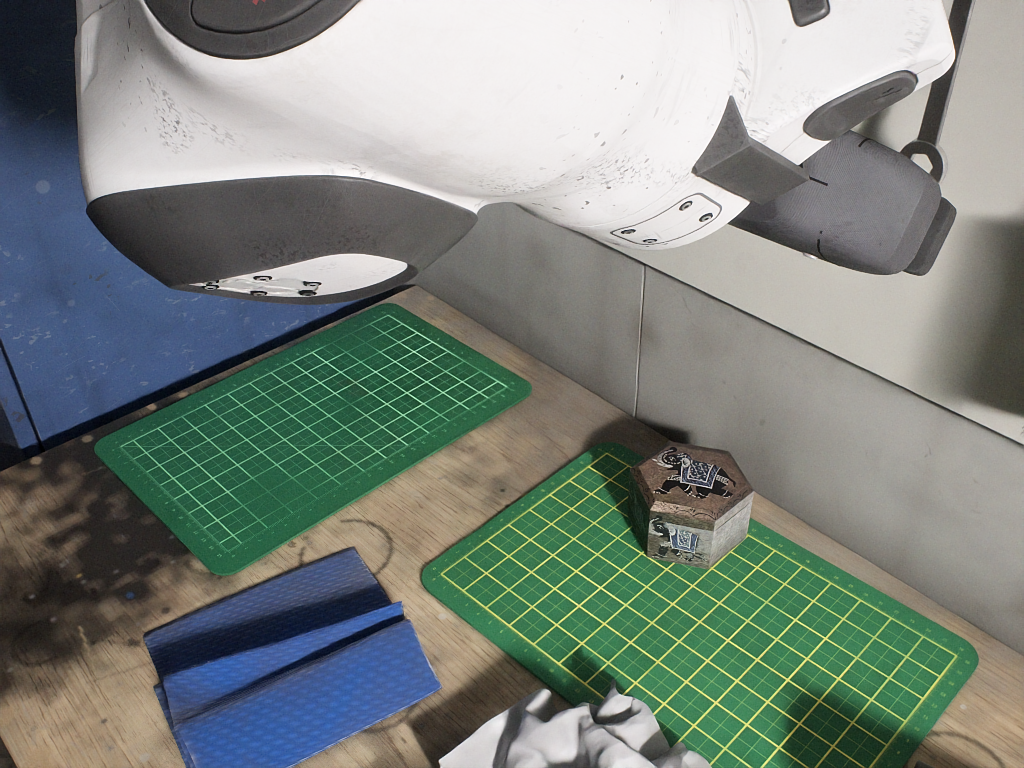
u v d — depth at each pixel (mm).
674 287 848
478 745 644
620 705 656
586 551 816
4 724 701
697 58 255
